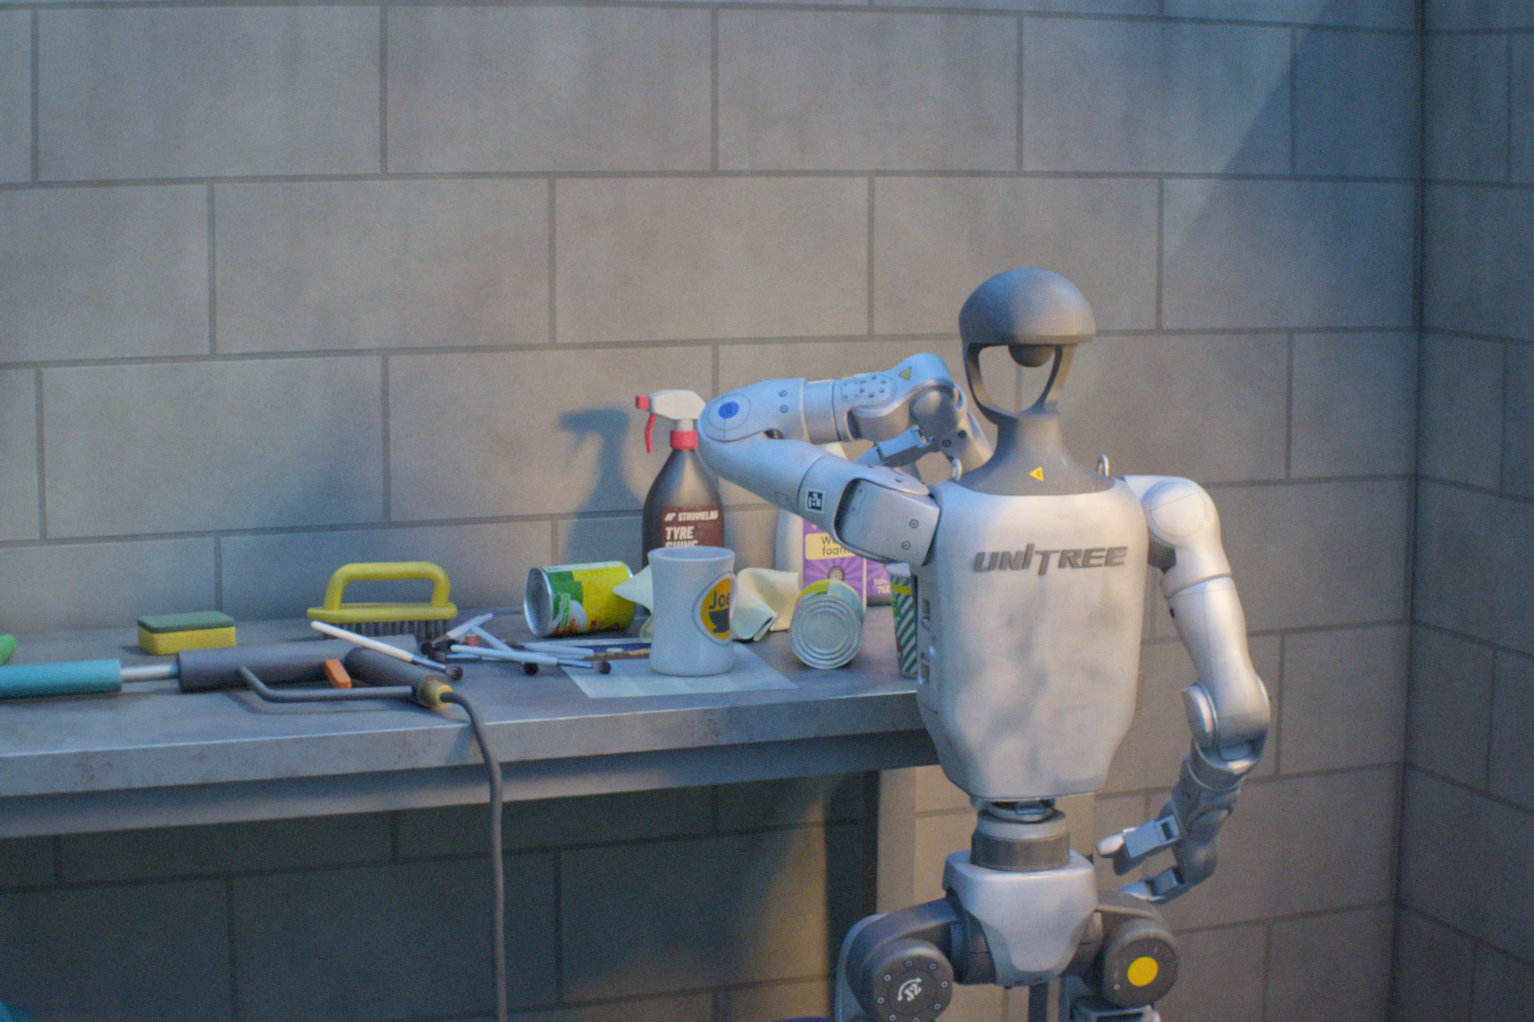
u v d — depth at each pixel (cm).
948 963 247.5
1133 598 243.7
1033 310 237.8
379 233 301.3
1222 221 337.8
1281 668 350.1
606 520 315.3
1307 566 349.3
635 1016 325.3
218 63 292.2
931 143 322.7
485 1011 318.6
